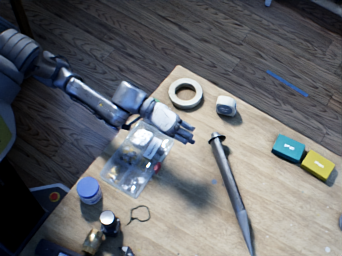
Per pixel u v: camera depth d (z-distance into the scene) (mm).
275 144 1501
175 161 1432
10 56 973
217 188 1415
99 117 1299
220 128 1520
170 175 1406
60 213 1280
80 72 2525
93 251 1218
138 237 1294
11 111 1056
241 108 1574
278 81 2753
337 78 2854
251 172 1464
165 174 1405
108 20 2745
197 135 1491
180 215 1351
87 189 1270
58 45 2587
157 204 1353
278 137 1516
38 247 1206
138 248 1279
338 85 2828
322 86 2799
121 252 1264
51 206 1875
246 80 2711
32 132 2291
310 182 1487
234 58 2776
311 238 1394
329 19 3103
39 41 2576
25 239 1771
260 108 2633
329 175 1513
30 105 2364
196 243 1320
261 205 1416
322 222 1427
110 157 1396
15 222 1636
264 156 1501
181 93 1558
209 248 1320
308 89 2767
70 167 2243
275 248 1358
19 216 1646
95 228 1281
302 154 1532
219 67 2721
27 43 1002
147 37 2733
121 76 2563
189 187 1399
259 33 2914
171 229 1325
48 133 2307
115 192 1345
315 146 1557
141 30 2752
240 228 1343
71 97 1357
